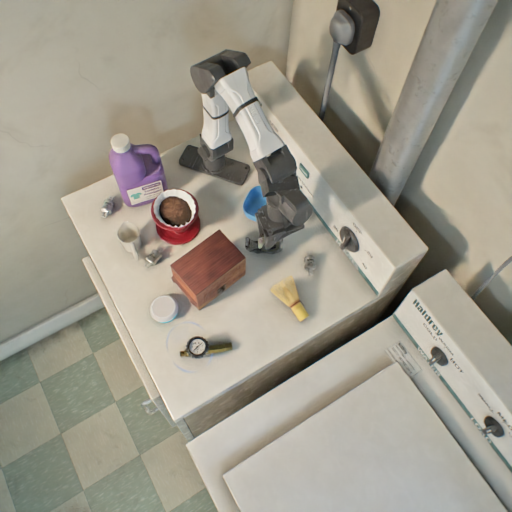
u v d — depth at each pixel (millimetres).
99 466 1977
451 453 1125
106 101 1377
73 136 1412
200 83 1117
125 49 1279
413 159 1181
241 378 1210
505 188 1074
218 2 1319
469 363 1066
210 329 1263
